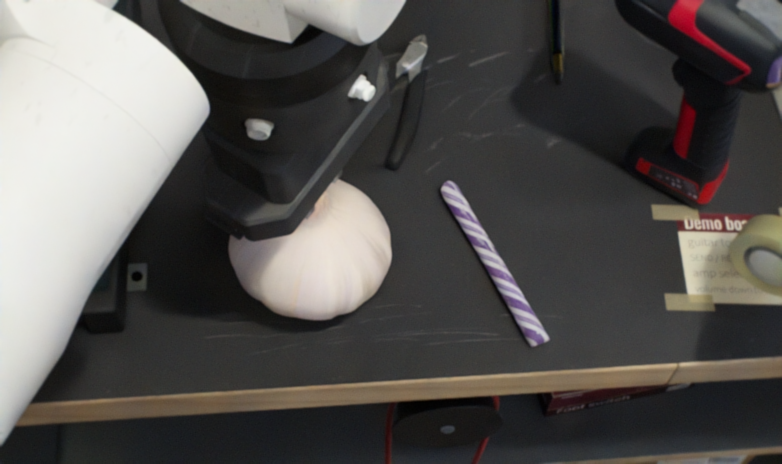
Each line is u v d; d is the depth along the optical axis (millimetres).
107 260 327
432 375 657
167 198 717
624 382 685
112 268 651
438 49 796
